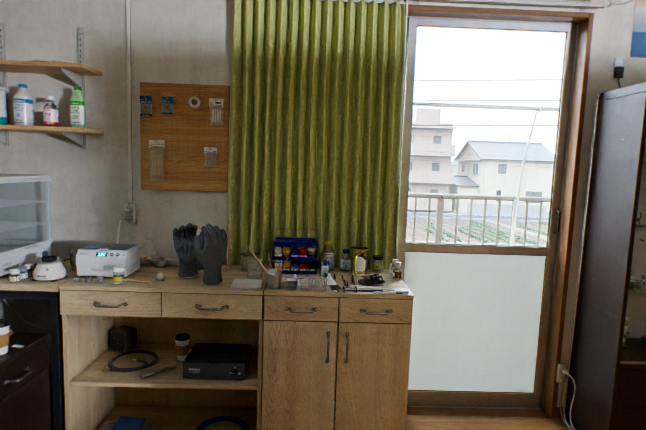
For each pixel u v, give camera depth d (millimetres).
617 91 2028
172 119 2141
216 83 2146
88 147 2166
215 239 1786
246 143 2122
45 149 2162
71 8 2094
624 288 1943
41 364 1671
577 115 2210
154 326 2182
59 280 1781
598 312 2111
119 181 2187
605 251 2075
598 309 2112
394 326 1758
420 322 2399
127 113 2152
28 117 2022
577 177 2225
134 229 2214
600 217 2119
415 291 2379
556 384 2342
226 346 2019
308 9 2080
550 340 2389
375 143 2172
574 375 2284
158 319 2179
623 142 1978
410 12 2158
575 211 2253
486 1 2081
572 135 2247
